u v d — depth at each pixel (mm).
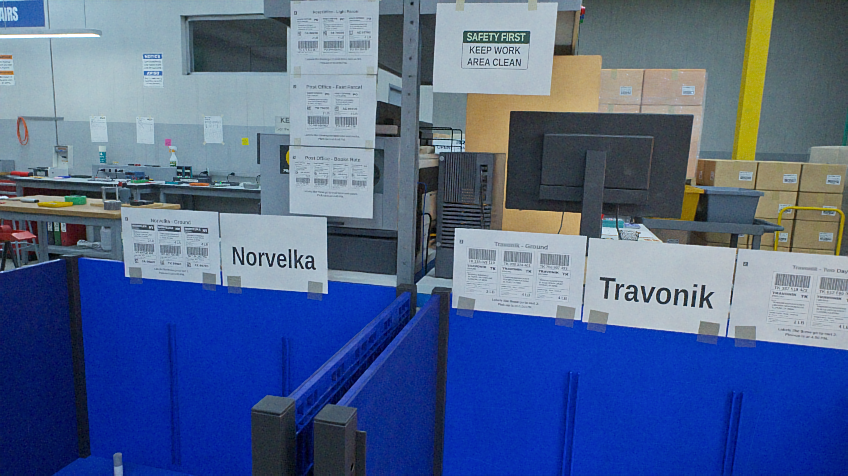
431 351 1519
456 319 1607
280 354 1745
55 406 1877
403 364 1230
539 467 1613
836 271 1359
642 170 1700
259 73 5774
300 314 1723
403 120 1680
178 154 6053
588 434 1565
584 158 1732
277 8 1721
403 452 1287
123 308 1878
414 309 1634
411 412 1338
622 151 1701
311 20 1699
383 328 1376
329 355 1720
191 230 1770
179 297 1819
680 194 1722
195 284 1797
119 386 1930
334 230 1877
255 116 5774
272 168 1897
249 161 5865
